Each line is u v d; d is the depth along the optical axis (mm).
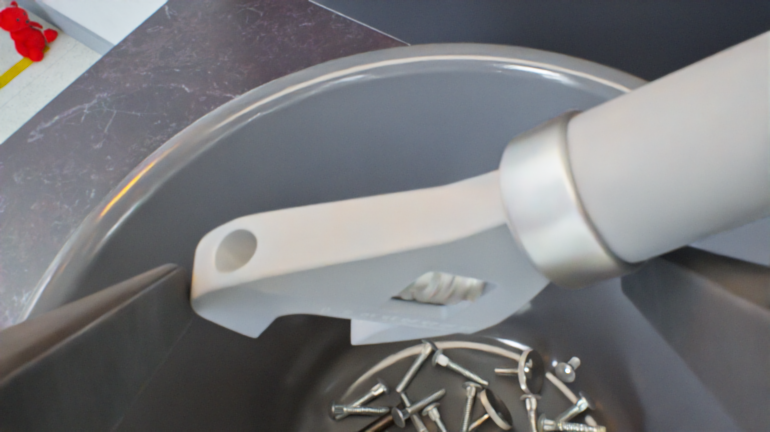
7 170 646
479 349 482
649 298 106
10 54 1950
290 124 327
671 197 80
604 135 85
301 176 353
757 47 76
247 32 704
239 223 114
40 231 601
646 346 376
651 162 81
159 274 113
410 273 109
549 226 89
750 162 75
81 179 627
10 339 77
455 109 334
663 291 99
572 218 86
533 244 91
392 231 103
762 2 391
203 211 328
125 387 92
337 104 328
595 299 396
